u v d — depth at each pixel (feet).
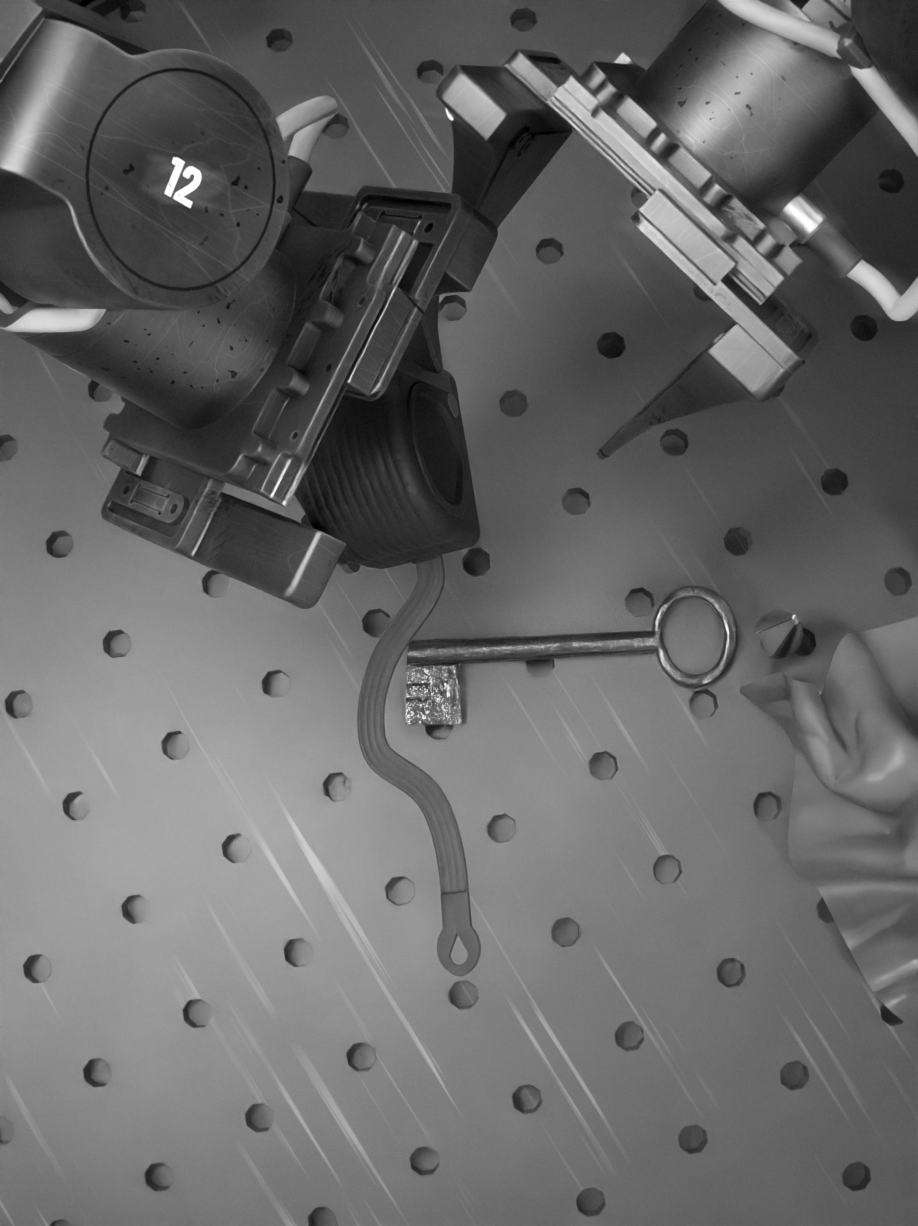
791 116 1.623
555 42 2.765
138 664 2.645
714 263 1.602
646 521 2.657
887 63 1.474
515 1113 2.544
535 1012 2.564
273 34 2.794
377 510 1.959
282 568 1.629
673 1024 2.557
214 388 1.615
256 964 2.581
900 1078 2.538
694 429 2.675
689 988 2.563
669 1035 2.555
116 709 2.636
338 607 2.650
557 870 2.591
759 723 2.613
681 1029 2.556
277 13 2.782
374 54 2.768
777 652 2.509
